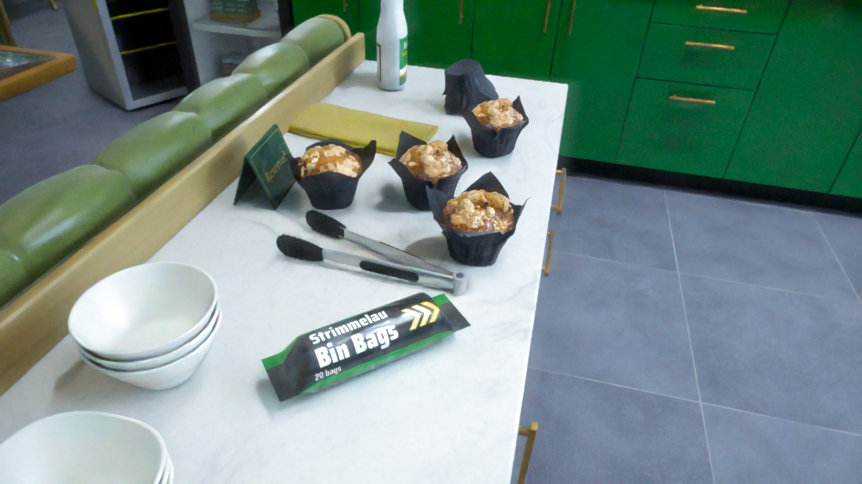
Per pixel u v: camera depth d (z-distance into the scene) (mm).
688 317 1862
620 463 1416
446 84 1017
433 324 528
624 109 2362
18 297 551
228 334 564
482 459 462
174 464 448
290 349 499
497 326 587
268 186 740
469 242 634
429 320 526
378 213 752
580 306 1886
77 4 2818
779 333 1817
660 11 2127
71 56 1460
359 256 639
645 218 2342
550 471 1391
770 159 2334
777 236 2271
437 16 2331
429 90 1116
